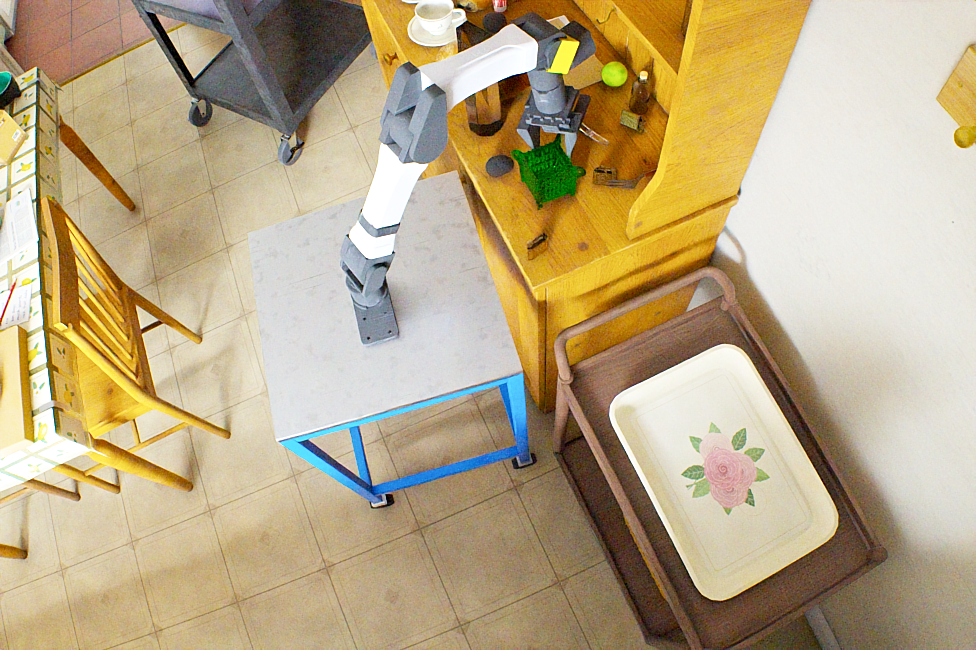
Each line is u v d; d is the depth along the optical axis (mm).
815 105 894
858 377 1063
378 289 1178
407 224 1290
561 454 1774
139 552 1879
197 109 2523
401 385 1152
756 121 989
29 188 1568
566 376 1216
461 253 1251
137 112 2692
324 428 1137
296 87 2361
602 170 1195
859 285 968
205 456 1996
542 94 1072
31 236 1492
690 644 1030
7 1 3109
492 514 1847
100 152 2617
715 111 917
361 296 1168
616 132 1279
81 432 1362
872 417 1060
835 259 1006
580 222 1199
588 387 1243
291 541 1862
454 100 928
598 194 1221
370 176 2387
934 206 743
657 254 1277
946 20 599
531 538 1808
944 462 896
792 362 1277
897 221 825
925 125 702
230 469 1972
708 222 1248
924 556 1021
